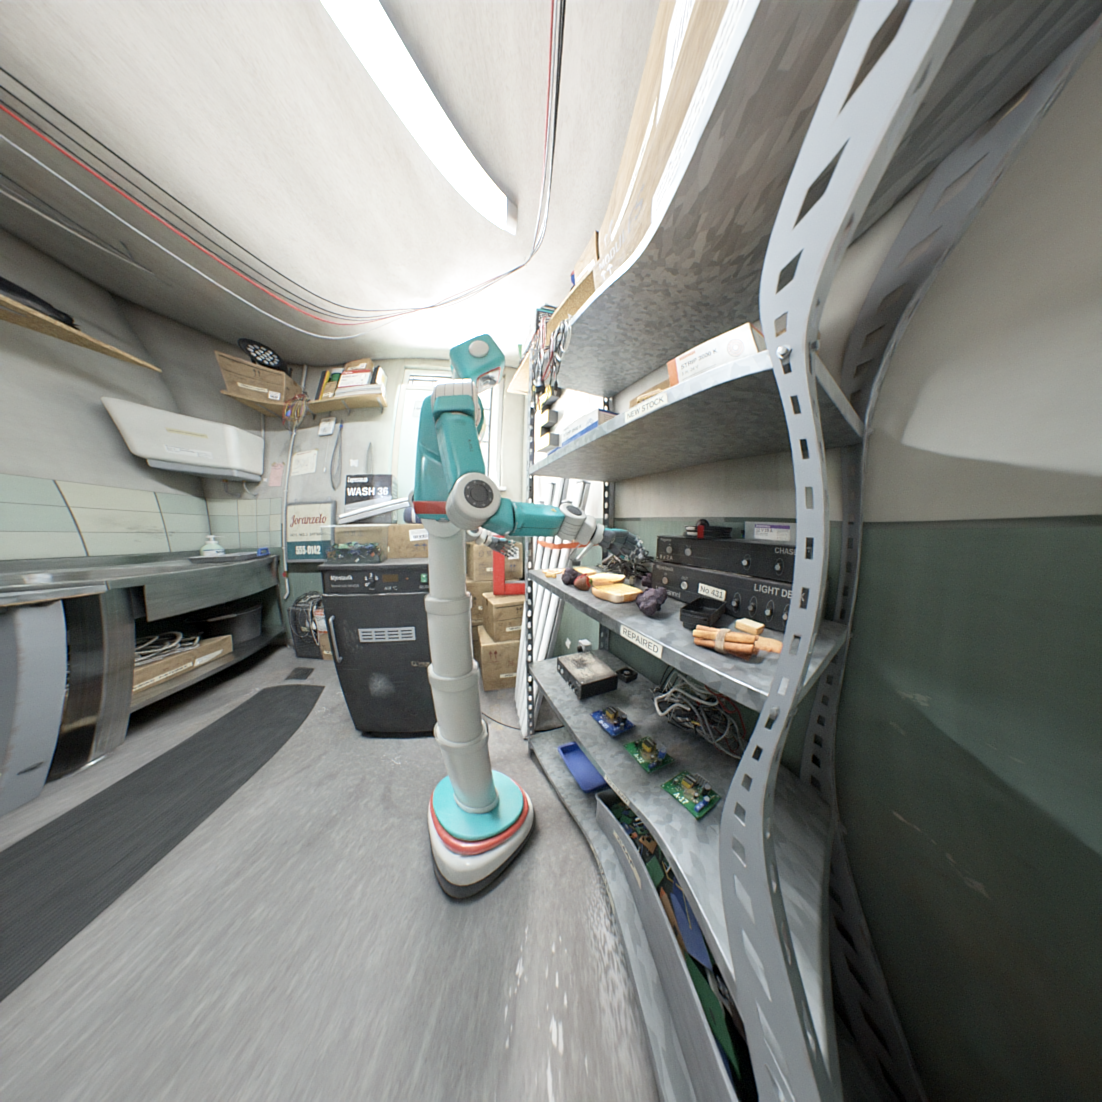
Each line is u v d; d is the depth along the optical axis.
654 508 0.952
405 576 1.093
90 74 0.819
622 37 0.620
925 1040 0.378
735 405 0.335
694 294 0.429
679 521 0.844
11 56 0.851
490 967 0.460
